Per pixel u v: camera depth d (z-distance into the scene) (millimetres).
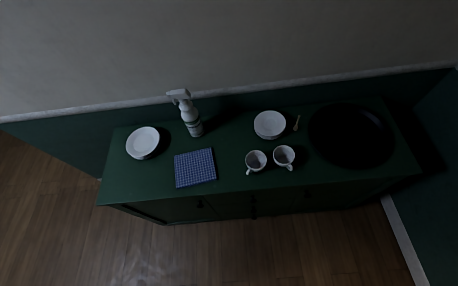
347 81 967
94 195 1823
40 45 716
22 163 2068
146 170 986
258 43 766
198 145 1023
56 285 1513
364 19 715
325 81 949
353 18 709
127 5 626
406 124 1244
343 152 924
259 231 1547
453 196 1006
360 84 990
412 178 1244
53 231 1707
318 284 1358
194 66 835
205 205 1116
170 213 1260
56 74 823
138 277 1484
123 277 1494
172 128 1089
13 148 2172
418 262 1264
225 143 1013
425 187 1159
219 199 1031
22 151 2141
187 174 943
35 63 774
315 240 1481
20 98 919
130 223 1674
